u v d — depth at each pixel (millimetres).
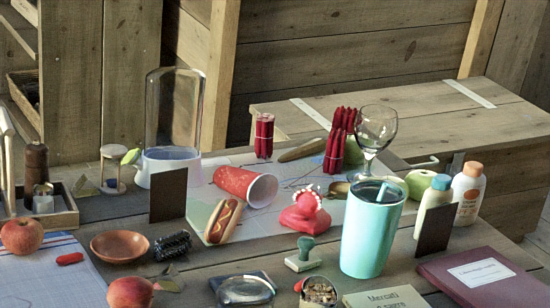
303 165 2042
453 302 1659
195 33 3173
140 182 1905
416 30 3277
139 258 1661
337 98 3001
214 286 1613
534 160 2966
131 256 1681
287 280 1671
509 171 2944
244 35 2984
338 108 2095
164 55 3434
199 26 3135
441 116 2951
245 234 1787
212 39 2947
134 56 3240
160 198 1770
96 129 3338
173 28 3320
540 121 2982
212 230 1743
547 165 3007
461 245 1821
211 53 2972
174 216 1810
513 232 3128
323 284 1548
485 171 2895
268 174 1864
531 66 3554
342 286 1670
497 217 3047
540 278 1748
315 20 3070
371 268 1678
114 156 1814
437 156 2744
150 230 1772
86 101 3257
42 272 1629
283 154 2046
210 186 1931
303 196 1793
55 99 3202
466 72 3437
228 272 1677
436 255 1783
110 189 1871
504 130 2902
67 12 3045
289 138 2732
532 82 3605
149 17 3181
